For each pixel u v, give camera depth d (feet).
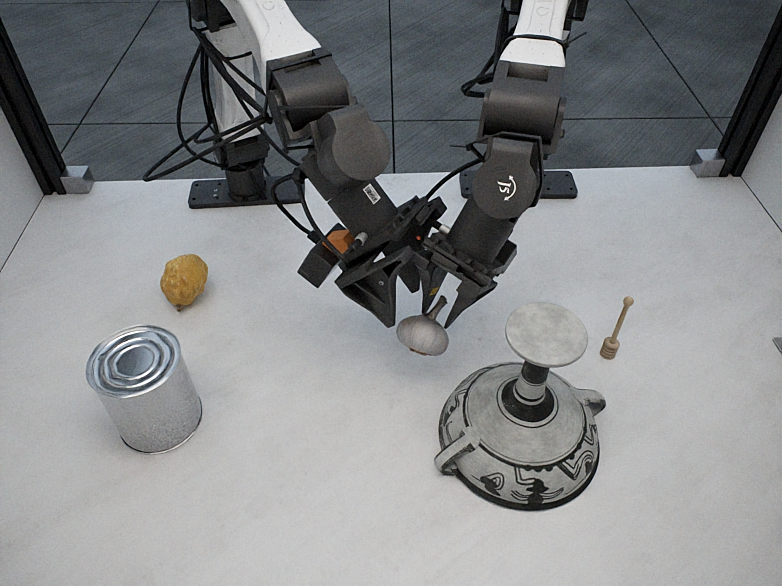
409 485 2.307
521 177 1.808
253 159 3.284
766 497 2.255
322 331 2.841
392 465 2.365
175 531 2.198
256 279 3.086
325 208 3.477
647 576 2.068
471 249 2.096
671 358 2.704
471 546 2.146
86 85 10.644
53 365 2.726
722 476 2.315
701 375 2.639
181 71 10.956
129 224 3.402
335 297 2.991
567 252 3.193
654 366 2.675
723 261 3.129
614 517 2.211
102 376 2.213
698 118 9.610
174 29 12.212
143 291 3.038
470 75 10.700
